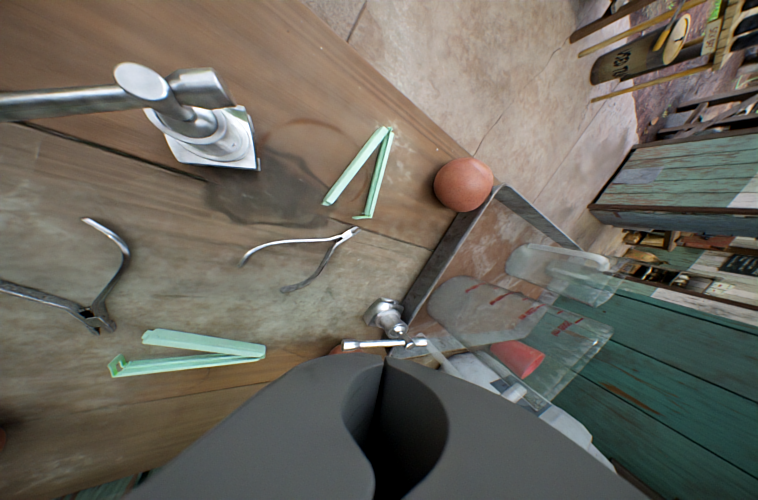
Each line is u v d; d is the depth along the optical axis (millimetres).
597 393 480
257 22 117
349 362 62
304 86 138
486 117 1178
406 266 265
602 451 446
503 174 1468
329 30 132
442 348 348
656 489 384
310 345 245
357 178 183
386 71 839
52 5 88
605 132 1893
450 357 451
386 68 834
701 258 4032
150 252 138
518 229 353
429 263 271
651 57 1217
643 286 1884
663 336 439
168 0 100
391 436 56
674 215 1961
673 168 2014
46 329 130
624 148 2238
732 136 1806
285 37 124
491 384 390
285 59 128
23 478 162
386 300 267
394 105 171
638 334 465
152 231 134
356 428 54
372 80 156
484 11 918
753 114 1995
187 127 84
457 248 237
